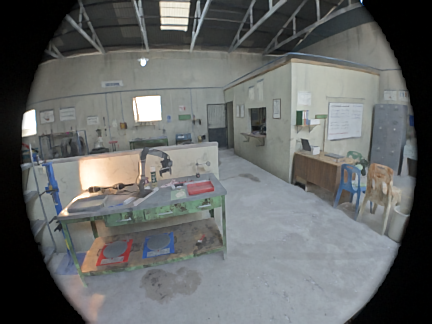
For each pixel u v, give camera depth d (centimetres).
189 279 188.8
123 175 226.9
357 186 274.7
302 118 381.0
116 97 718.3
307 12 611.3
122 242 214.2
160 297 167.1
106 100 708.6
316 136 429.6
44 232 206.0
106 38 608.6
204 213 270.0
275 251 222.4
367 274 165.3
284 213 306.9
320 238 236.3
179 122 812.3
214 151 256.5
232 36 725.8
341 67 413.1
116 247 204.8
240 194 389.8
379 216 263.0
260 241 243.1
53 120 655.5
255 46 809.8
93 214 159.8
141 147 784.8
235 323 140.7
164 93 771.3
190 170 251.5
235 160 672.5
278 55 905.5
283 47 835.1
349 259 192.4
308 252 214.2
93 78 677.5
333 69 410.3
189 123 825.9
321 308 142.8
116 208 167.1
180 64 767.5
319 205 322.2
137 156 227.8
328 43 634.3
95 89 687.8
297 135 412.3
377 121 460.2
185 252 201.8
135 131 765.5
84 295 159.4
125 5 490.6
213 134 851.3
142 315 147.4
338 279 169.4
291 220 285.2
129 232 242.4
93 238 228.9
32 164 185.0
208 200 193.6
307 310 143.8
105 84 695.3
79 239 223.3
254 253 222.2
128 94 730.1
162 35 657.8
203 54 786.8
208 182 215.6
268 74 468.7
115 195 196.8
